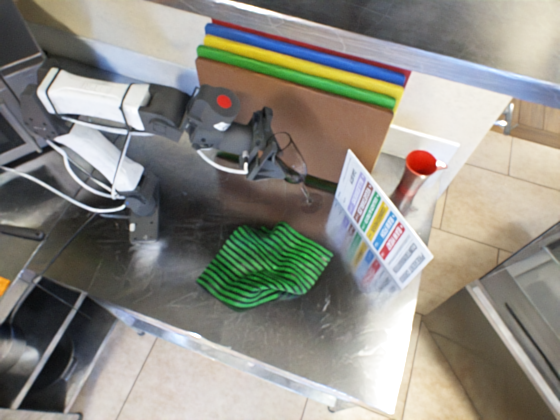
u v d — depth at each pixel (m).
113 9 1.103
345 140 0.934
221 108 0.646
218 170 1.141
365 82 0.830
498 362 1.360
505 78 0.433
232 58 0.874
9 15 1.045
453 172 1.168
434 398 1.692
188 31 1.074
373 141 0.904
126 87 0.691
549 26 0.463
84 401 1.663
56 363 1.545
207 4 0.489
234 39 0.886
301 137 0.981
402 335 0.931
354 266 1.010
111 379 1.705
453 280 1.943
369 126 0.869
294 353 0.908
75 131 0.788
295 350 0.911
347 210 1.072
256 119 0.752
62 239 1.031
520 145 2.345
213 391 1.690
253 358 0.902
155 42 1.152
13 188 1.100
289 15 0.464
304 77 0.848
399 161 1.167
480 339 1.411
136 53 1.211
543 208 2.145
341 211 1.085
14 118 0.988
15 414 1.205
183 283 0.981
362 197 0.961
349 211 1.063
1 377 1.218
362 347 0.917
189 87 1.254
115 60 1.270
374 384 0.880
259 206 1.088
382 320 0.947
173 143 1.184
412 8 0.475
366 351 0.913
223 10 0.488
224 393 1.687
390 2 0.479
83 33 1.229
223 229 1.053
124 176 0.899
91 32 1.212
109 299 0.959
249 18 0.485
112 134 1.195
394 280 0.995
